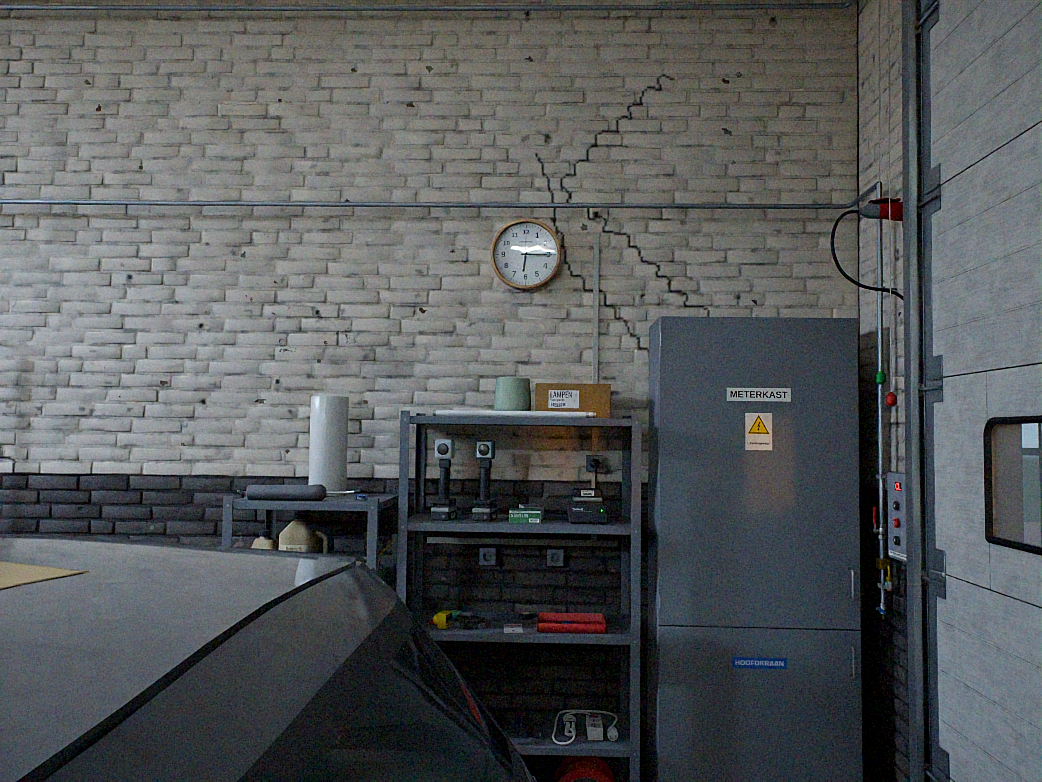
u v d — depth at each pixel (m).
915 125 2.592
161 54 3.411
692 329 2.961
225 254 3.358
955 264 2.368
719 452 2.934
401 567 2.874
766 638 2.893
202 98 3.397
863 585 3.184
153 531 3.304
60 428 3.339
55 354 3.357
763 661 2.889
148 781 0.563
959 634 2.322
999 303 2.136
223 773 0.619
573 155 3.333
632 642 2.834
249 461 3.309
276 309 3.337
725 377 2.948
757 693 2.884
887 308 2.989
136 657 0.714
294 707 0.765
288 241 3.350
